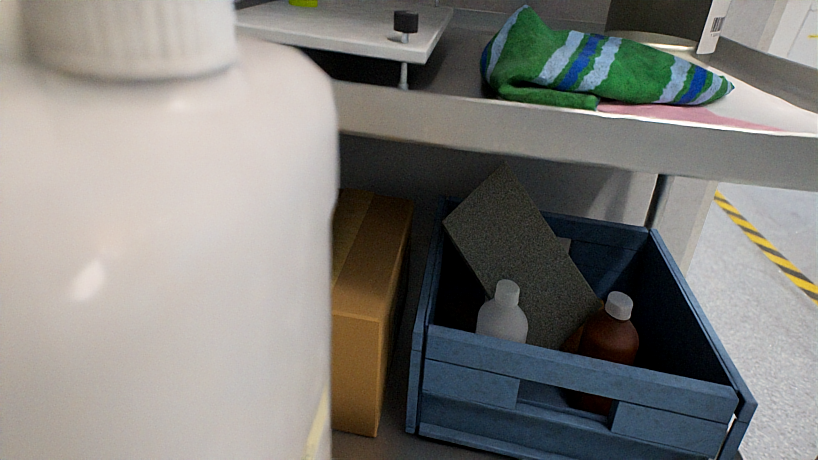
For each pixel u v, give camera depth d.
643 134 0.330
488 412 0.528
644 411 0.477
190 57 0.131
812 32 2.374
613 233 0.712
